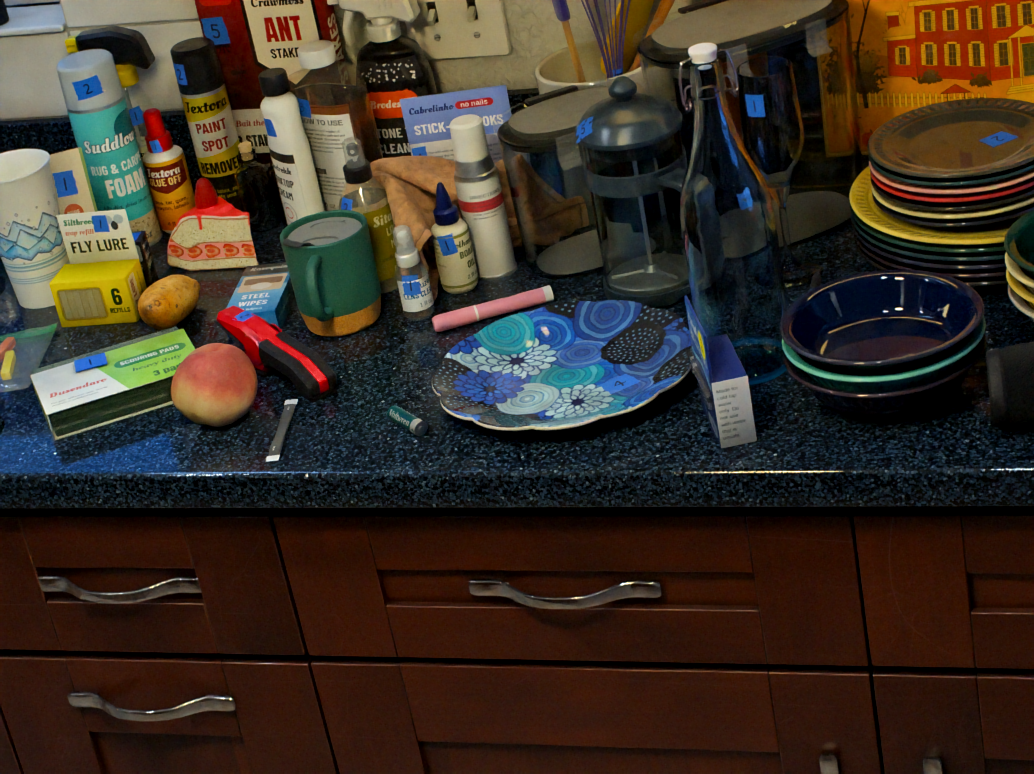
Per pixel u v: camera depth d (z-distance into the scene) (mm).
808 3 2286
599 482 2024
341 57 2592
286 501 2126
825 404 2016
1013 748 2089
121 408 2263
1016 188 2154
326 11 2554
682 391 2122
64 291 2452
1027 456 1924
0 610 2330
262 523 2184
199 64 2549
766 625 2091
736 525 2045
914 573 2022
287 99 2474
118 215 2447
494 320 2316
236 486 2133
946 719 2092
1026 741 2082
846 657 2086
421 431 2127
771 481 1977
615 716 2191
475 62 2590
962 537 1991
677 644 2129
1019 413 1929
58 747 2407
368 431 2156
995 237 2141
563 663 2186
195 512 2209
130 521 2226
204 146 2595
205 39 2569
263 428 2197
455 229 2352
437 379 2168
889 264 2209
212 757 2368
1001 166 2143
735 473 1984
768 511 2038
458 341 2289
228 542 2207
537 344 2232
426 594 2187
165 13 2653
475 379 2183
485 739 2248
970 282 2165
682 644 2127
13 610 2325
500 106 2420
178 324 2435
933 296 2061
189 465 2157
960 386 2044
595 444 2063
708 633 2113
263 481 2121
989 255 2149
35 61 2732
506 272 2401
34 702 2383
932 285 2061
